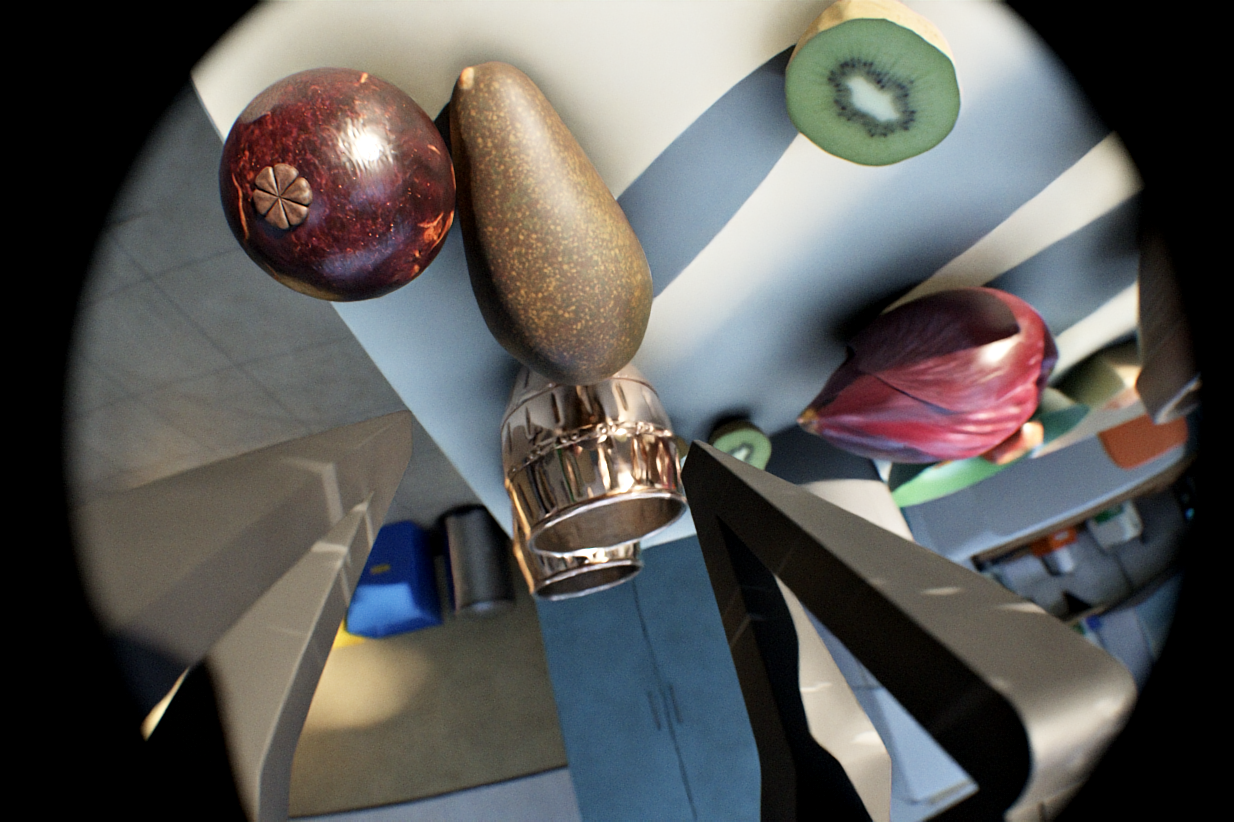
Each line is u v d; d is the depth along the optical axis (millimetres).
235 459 57
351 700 2218
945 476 630
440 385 277
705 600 1997
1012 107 197
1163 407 283
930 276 305
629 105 166
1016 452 530
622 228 165
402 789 2052
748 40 154
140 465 1383
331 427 1513
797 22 151
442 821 1999
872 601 54
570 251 153
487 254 151
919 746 1612
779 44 157
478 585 2167
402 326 230
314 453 64
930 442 279
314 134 99
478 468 378
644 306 181
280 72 124
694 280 255
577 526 299
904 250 276
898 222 253
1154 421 315
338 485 65
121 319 931
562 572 328
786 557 70
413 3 121
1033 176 241
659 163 190
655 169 192
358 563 77
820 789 65
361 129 103
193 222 822
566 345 167
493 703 2233
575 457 226
